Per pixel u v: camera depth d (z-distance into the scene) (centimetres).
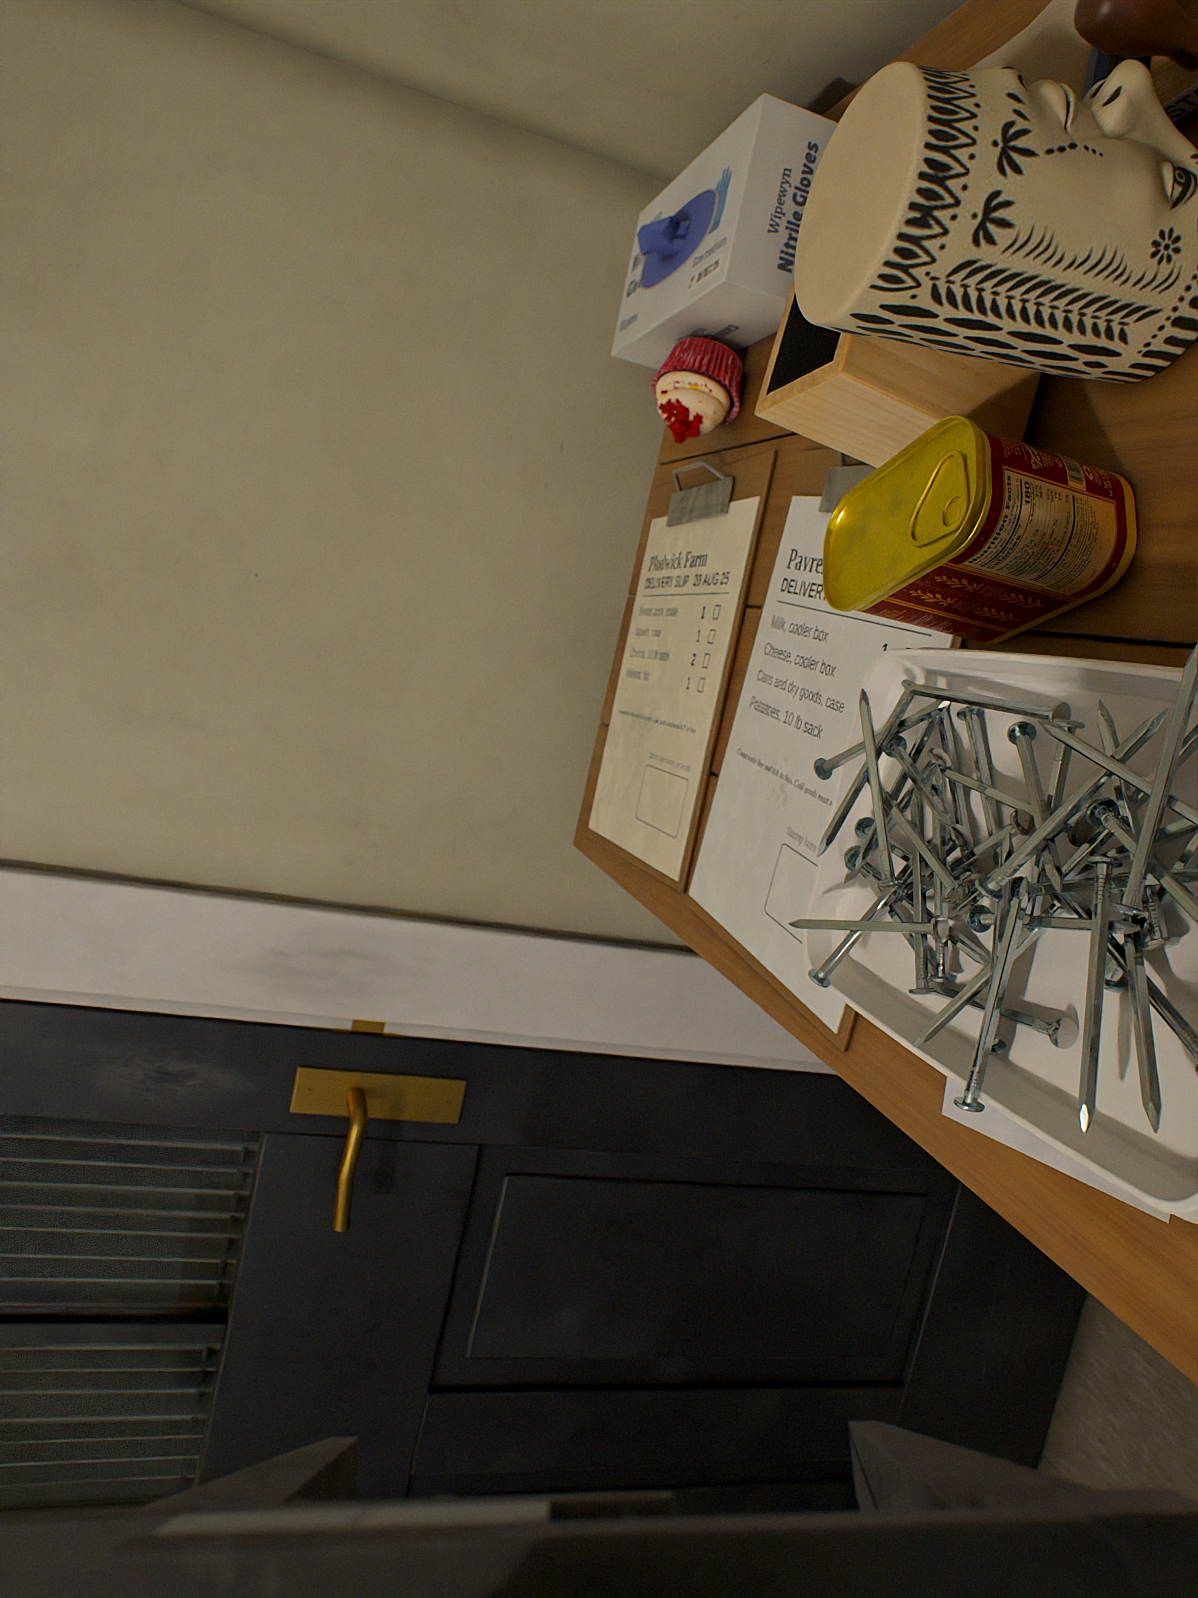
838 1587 10.7
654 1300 128.2
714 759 79.5
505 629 108.8
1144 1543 12.6
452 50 89.4
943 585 46.2
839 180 43.7
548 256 103.8
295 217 96.9
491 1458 124.8
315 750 105.5
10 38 88.7
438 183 99.8
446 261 101.2
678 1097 123.7
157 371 95.9
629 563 111.3
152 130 92.6
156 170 93.2
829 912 47.3
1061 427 50.5
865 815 47.0
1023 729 38.1
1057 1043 34.1
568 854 114.8
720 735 79.2
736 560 80.5
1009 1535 10.8
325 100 96.0
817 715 65.9
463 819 110.9
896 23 73.3
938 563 44.4
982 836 40.1
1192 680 30.1
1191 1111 30.2
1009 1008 36.6
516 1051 117.0
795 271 46.6
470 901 112.6
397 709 107.1
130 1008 104.7
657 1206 126.1
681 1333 130.1
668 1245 127.4
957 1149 48.9
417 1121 115.1
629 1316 127.6
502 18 83.0
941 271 40.3
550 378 105.8
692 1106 124.4
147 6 91.0
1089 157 39.8
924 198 38.6
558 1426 126.7
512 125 100.6
